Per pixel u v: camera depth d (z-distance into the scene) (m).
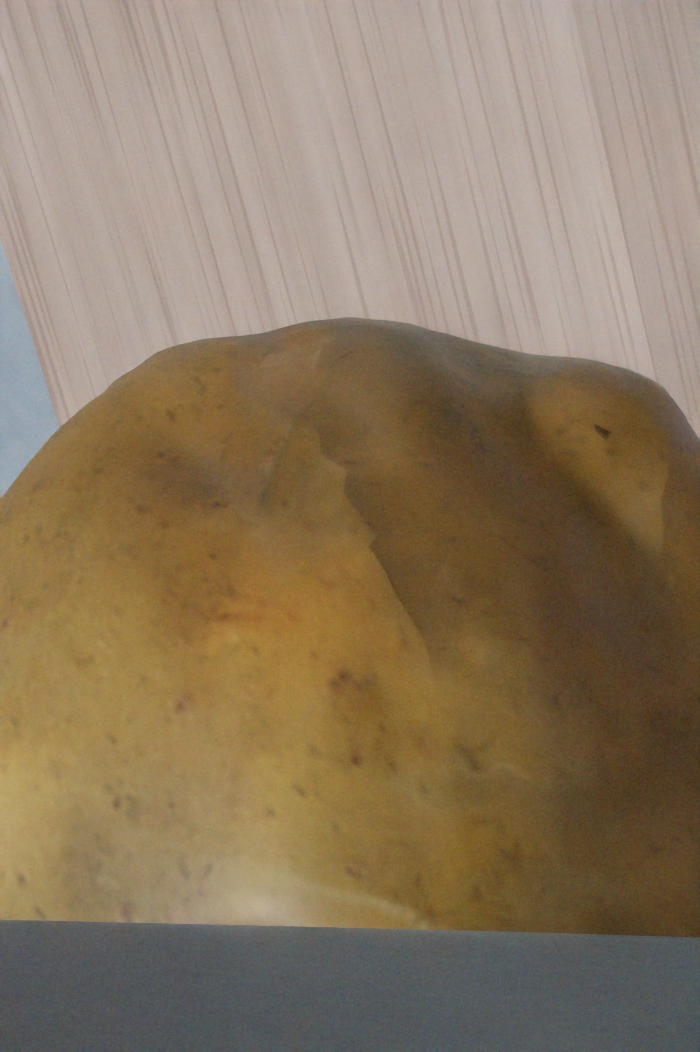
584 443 0.204
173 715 0.184
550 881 0.183
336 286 0.525
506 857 0.182
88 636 0.189
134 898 0.183
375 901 0.179
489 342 0.512
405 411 0.197
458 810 0.181
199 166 0.529
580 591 0.194
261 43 0.509
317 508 0.189
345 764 0.181
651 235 0.484
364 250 0.517
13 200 0.558
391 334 0.205
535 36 0.478
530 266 0.500
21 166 0.553
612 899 0.187
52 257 0.559
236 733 0.183
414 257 0.512
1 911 0.189
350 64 0.501
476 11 0.482
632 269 0.489
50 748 0.188
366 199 0.512
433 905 0.180
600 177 0.484
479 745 0.183
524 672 0.186
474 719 0.183
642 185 0.480
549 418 0.205
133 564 0.191
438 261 0.510
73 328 0.564
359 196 0.513
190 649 0.186
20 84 0.544
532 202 0.493
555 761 0.185
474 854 0.181
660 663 0.198
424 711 0.182
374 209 0.512
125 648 0.187
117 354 0.561
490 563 0.190
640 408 0.208
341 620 0.184
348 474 0.191
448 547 0.189
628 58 0.471
